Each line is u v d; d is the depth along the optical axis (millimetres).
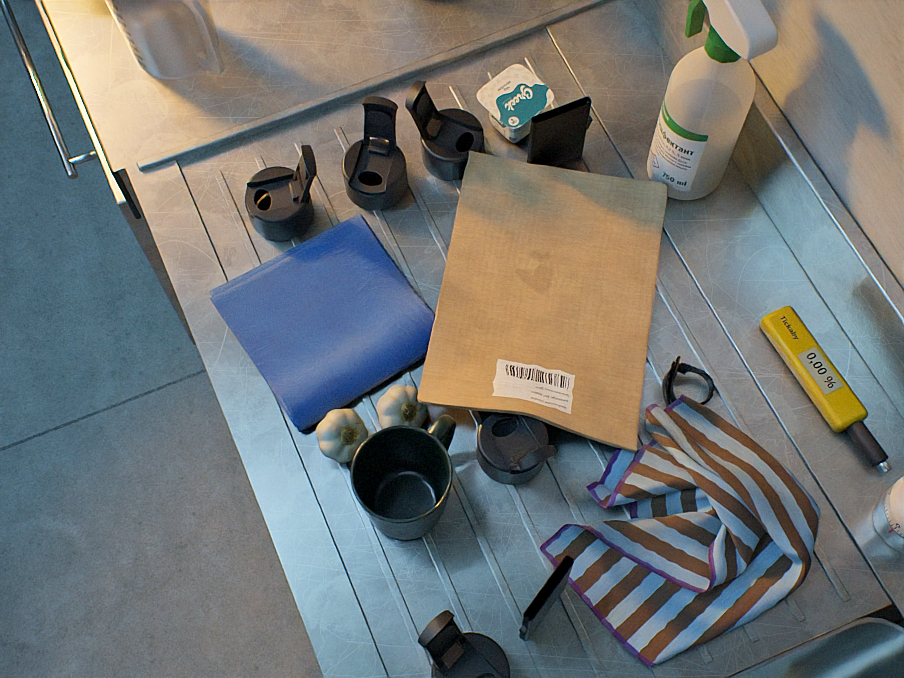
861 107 1024
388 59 1335
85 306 2144
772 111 1146
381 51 1340
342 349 1139
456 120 1225
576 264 1189
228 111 1307
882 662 1115
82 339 2117
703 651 1037
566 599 1055
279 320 1159
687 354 1155
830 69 1046
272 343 1148
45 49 2375
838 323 1163
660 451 1100
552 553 1072
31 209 2226
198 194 1234
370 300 1166
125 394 2073
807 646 1039
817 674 1257
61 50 1359
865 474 1101
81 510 1988
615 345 1152
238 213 1221
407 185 1235
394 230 1215
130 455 2027
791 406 1128
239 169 1246
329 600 1056
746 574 1064
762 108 1147
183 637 1902
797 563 1057
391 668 1035
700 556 1063
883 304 1072
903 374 1089
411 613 1054
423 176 1242
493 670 999
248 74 1327
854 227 1093
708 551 1065
